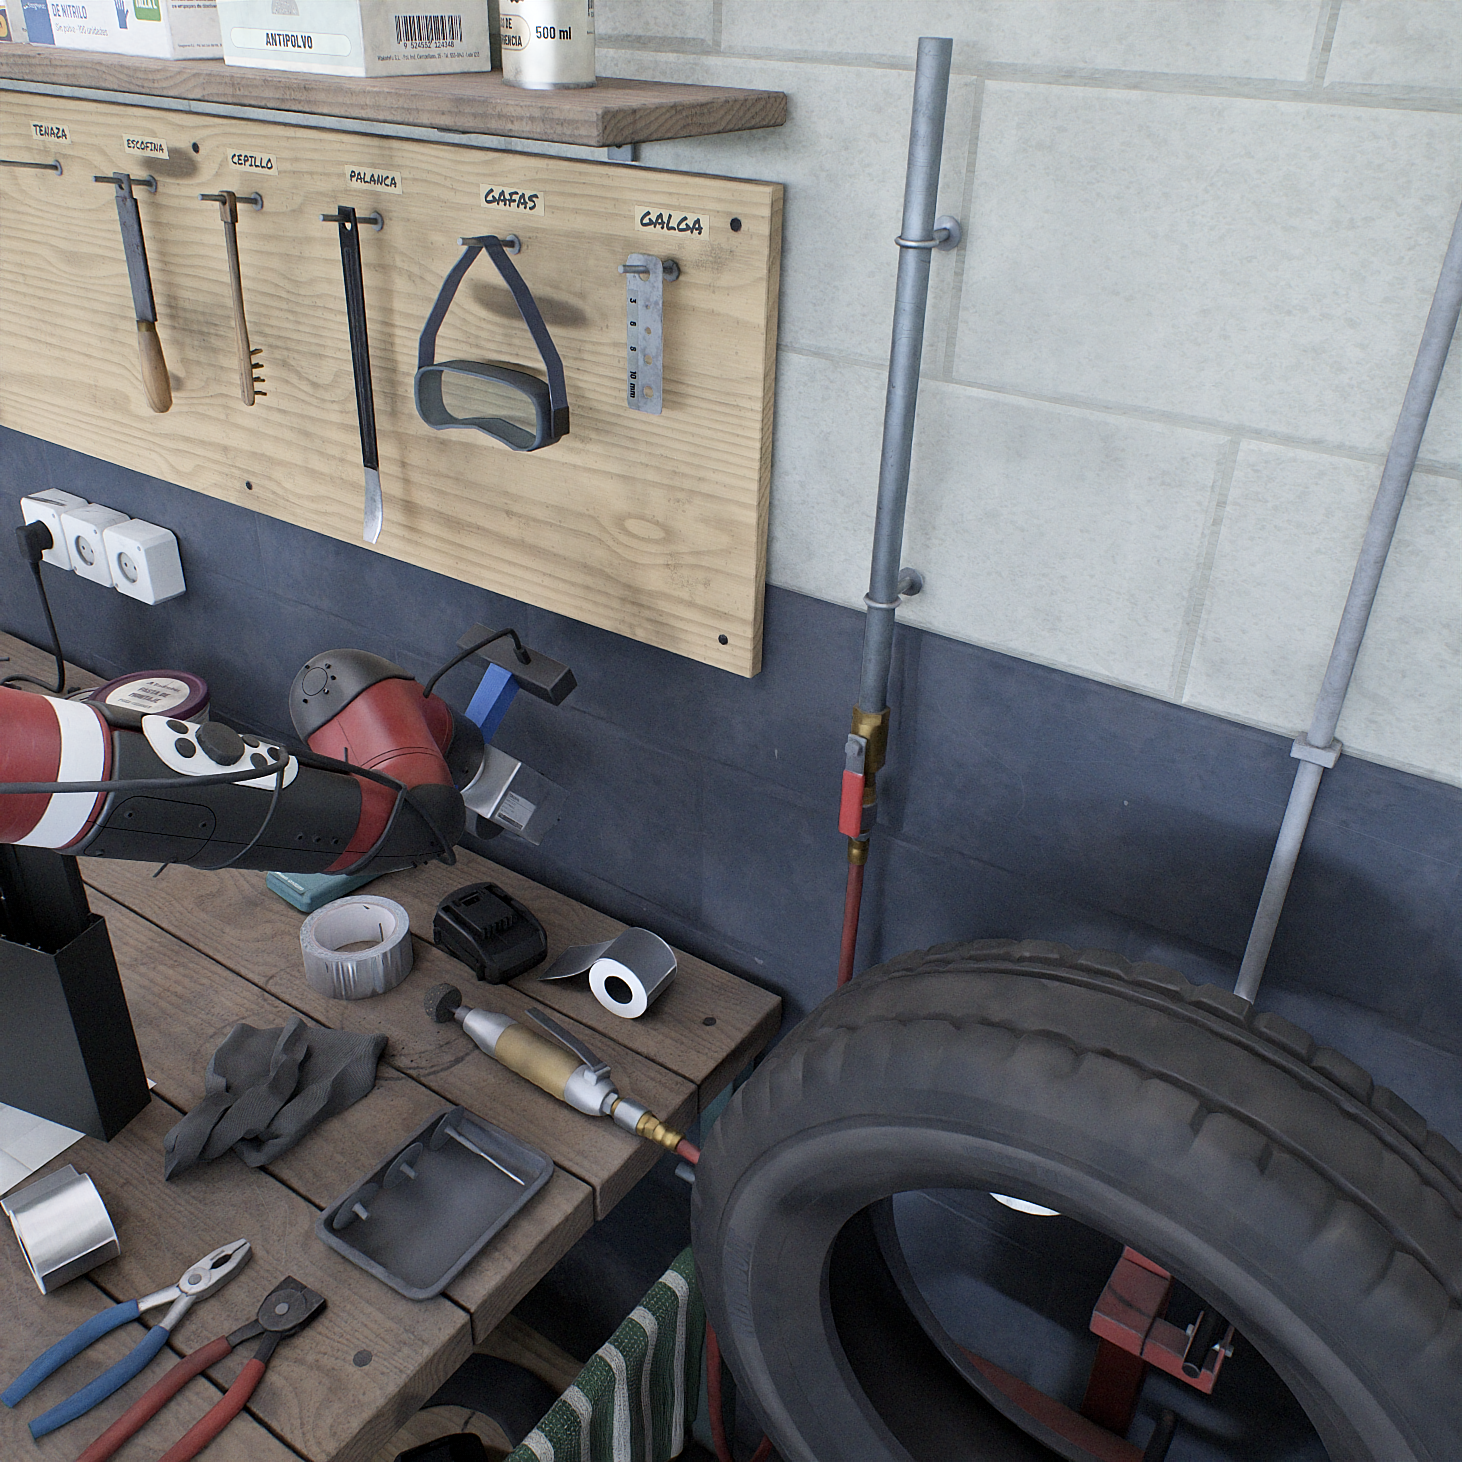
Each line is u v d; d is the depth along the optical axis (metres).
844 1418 0.924
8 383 1.647
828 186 0.952
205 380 1.416
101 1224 0.983
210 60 1.038
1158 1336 0.963
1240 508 0.877
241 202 1.242
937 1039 0.737
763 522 1.083
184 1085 1.176
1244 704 0.930
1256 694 0.922
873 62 0.900
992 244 0.901
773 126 0.932
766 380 1.021
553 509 1.200
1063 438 0.928
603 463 1.144
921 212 0.860
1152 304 0.858
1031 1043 0.708
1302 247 0.795
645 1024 1.261
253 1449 0.891
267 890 1.425
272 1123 1.101
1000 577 1.000
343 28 0.917
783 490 1.081
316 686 1.028
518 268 1.110
